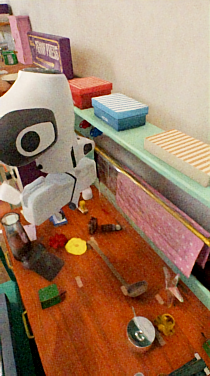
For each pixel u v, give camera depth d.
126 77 0.903
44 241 1.008
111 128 0.714
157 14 0.680
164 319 0.687
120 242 0.993
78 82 0.875
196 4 0.570
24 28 1.662
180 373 0.541
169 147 0.546
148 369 0.644
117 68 0.935
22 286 0.846
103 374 0.637
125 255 0.941
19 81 0.350
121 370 0.643
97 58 1.040
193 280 0.786
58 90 0.369
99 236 1.022
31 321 0.750
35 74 0.348
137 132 0.687
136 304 0.785
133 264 0.907
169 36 0.669
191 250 0.671
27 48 1.734
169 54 0.689
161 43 0.702
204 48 0.589
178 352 0.673
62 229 1.060
